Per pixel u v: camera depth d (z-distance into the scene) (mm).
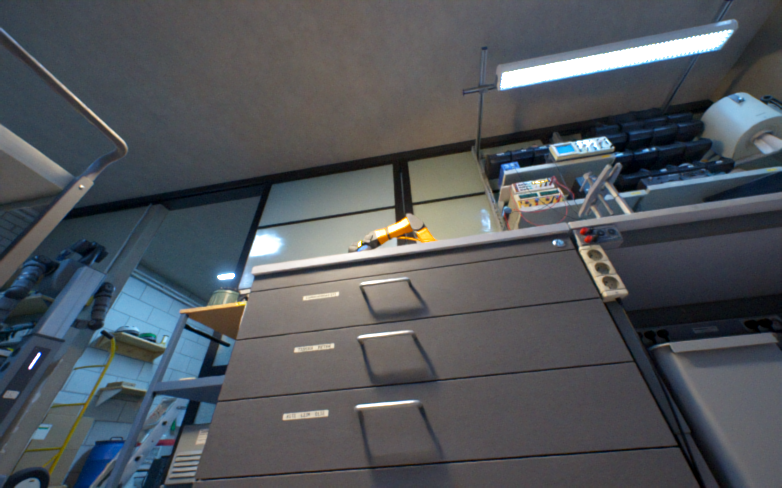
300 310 811
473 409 603
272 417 656
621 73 2143
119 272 2351
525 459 542
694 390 591
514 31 1882
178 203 2817
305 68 1986
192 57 1891
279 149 2490
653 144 1922
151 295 3823
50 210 584
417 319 747
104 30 1748
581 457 531
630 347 656
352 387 667
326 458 593
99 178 2621
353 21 1787
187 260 3741
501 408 596
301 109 2217
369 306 784
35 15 1672
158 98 2087
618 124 1969
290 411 657
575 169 1731
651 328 1295
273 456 610
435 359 675
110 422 3168
